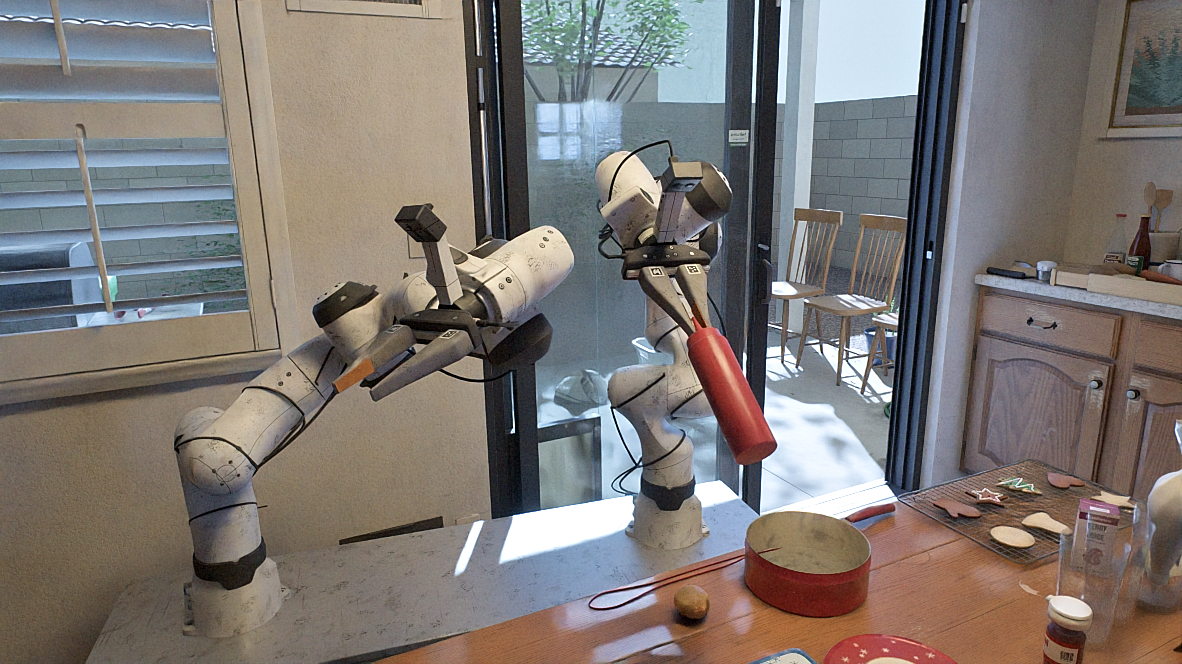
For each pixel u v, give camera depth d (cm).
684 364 151.6
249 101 157.0
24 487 157.3
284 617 136.4
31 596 162.2
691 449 155.9
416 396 191.7
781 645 99.0
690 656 97.2
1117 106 275.4
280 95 163.0
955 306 278.4
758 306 243.3
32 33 138.5
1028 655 96.3
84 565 165.6
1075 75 280.9
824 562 117.4
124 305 154.3
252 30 154.9
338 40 165.8
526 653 98.4
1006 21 258.4
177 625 134.6
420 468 196.4
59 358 152.1
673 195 97.9
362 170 174.0
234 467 120.1
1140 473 234.4
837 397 414.9
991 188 273.4
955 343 283.0
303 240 171.5
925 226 276.7
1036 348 260.0
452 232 186.7
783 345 479.5
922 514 132.9
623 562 152.3
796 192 519.7
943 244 275.8
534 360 104.9
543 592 142.5
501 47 188.5
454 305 88.3
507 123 193.4
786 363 480.1
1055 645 91.9
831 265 851.5
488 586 144.8
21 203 145.0
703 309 96.3
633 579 146.3
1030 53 267.2
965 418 291.6
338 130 169.8
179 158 154.3
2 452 154.2
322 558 155.8
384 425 189.5
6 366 148.4
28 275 145.5
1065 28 272.8
